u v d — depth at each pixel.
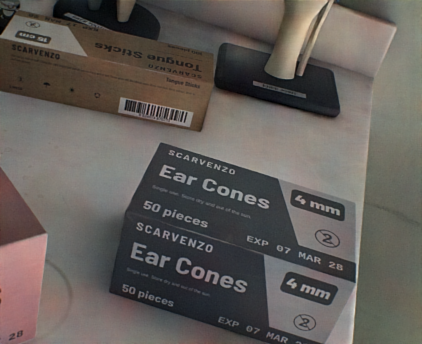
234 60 0.601
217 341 0.339
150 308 0.346
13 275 0.275
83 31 0.498
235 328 0.344
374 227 0.792
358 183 0.500
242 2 0.667
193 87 0.481
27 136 0.446
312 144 0.533
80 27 0.502
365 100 0.628
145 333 0.332
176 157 0.361
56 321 0.325
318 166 0.507
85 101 0.488
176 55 0.503
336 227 0.344
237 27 0.683
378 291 0.843
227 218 0.328
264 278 0.320
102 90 0.483
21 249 0.268
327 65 0.676
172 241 0.319
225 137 0.508
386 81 0.690
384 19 0.656
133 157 0.456
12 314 0.291
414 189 0.751
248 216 0.333
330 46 0.668
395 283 0.830
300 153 0.516
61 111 0.482
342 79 0.656
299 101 0.570
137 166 0.449
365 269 0.830
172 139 0.488
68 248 0.368
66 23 0.502
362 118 0.594
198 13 0.685
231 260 0.318
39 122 0.464
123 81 0.478
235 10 0.673
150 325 0.337
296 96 0.572
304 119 0.565
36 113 0.472
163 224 0.314
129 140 0.473
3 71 0.473
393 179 0.750
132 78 0.477
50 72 0.474
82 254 0.367
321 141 0.540
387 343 0.887
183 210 0.324
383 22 0.644
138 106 0.491
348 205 0.364
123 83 0.479
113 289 0.345
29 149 0.435
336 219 0.350
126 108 0.492
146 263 0.330
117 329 0.330
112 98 0.487
